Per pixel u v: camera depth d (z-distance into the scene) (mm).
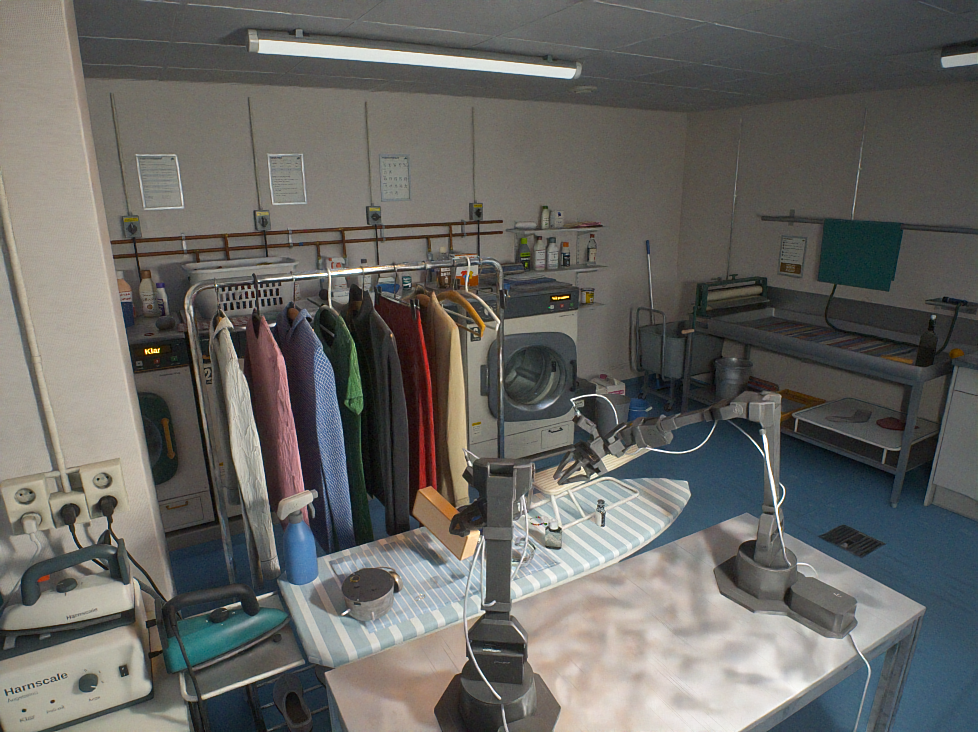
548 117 4566
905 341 3947
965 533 3181
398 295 3444
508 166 4501
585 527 1671
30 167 1163
